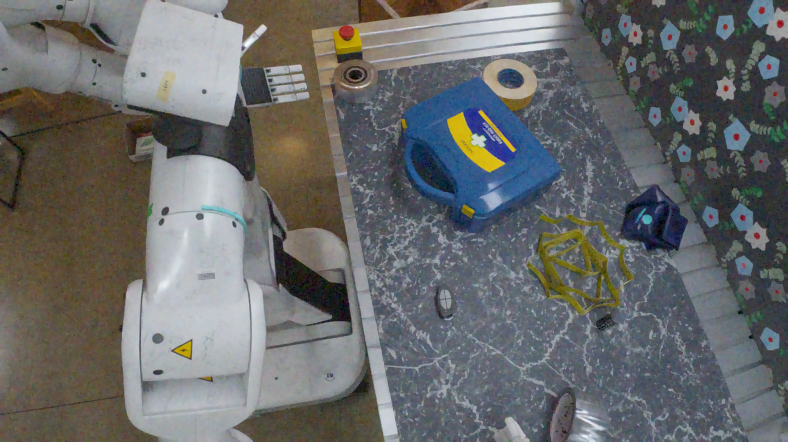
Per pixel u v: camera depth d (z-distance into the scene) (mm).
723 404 771
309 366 1166
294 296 972
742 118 781
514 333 836
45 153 1918
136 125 1907
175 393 440
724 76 803
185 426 441
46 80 542
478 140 914
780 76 680
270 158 1908
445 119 938
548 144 1034
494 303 862
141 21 372
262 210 713
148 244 420
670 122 983
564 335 834
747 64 743
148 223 432
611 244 917
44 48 521
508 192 860
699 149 909
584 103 1094
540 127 1056
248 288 456
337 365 1169
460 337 832
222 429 467
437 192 874
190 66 377
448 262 900
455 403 779
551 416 763
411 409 774
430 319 847
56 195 1818
